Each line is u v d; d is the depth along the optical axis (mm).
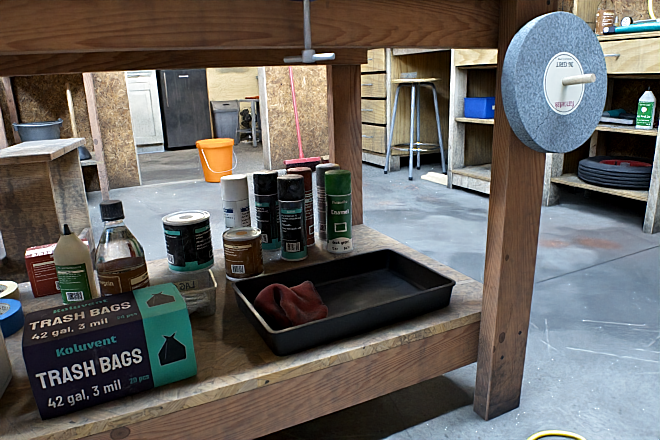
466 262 1659
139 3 498
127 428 613
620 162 2215
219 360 724
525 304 839
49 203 1137
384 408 929
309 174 1177
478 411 893
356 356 749
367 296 919
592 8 2267
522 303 835
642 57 1769
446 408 921
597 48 688
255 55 1108
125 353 625
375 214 2302
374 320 791
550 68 651
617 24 2198
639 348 1086
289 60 557
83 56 957
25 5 454
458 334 837
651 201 1845
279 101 3478
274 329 807
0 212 1112
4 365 666
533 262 820
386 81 3241
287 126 3553
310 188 1188
